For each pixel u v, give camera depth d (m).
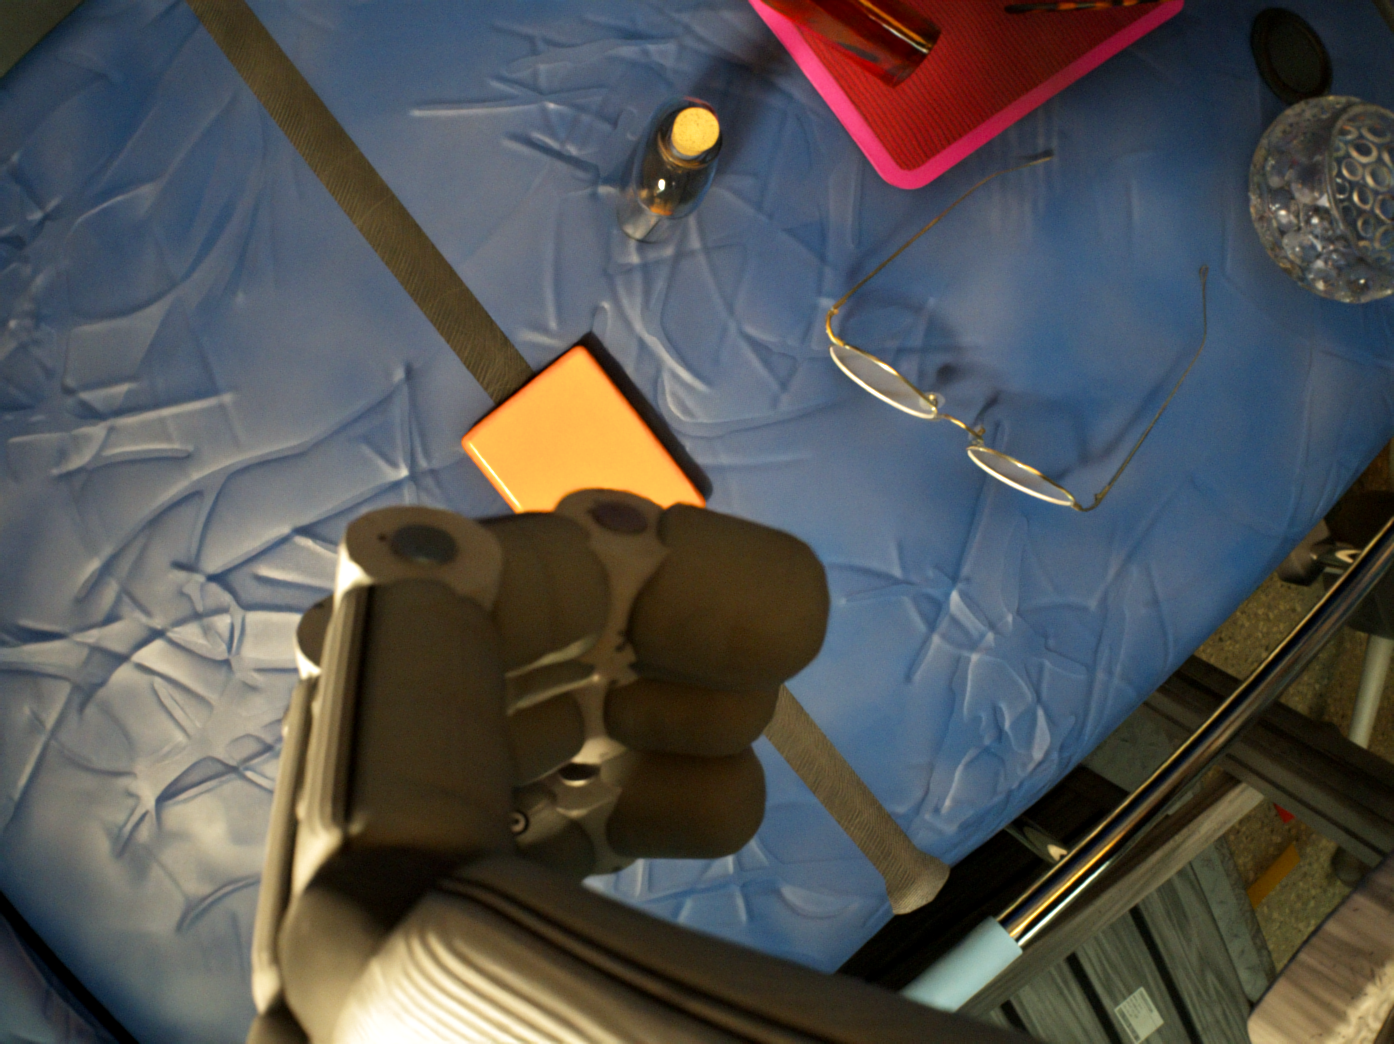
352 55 0.396
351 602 0.083
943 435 0.455
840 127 0.434
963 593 0.463
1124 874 0.739
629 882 0.447
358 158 0.401
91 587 0.393
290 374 0.403
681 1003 0.053
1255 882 1.282
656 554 0.100
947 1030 0.054
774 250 0.434
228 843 0.413
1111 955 0.864
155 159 0.383
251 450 0.402
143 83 0.379
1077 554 0.473
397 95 0.401
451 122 0.406
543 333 0.423
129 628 0.398
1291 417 0.490
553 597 0.095
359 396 0.410
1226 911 1.073
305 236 0.401
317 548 0.410
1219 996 0.897
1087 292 0.462
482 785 0.070
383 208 0.404
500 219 0.414
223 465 0.400
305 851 0.063
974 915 0.905
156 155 0.383
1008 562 0.466
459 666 0.078
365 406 0.411
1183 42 0.462
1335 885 1.317
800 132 0.431
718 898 0.456
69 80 0.370
